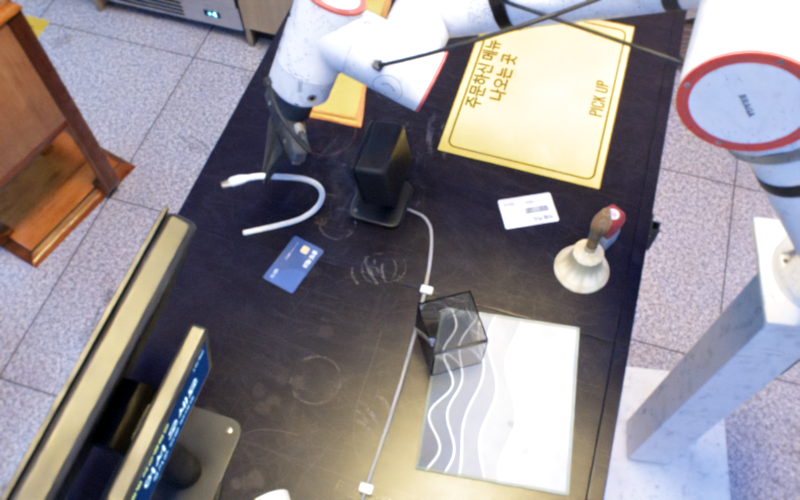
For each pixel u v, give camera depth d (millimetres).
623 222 1090
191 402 793
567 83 1304
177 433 780
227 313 1084
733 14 616
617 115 1270
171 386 703
